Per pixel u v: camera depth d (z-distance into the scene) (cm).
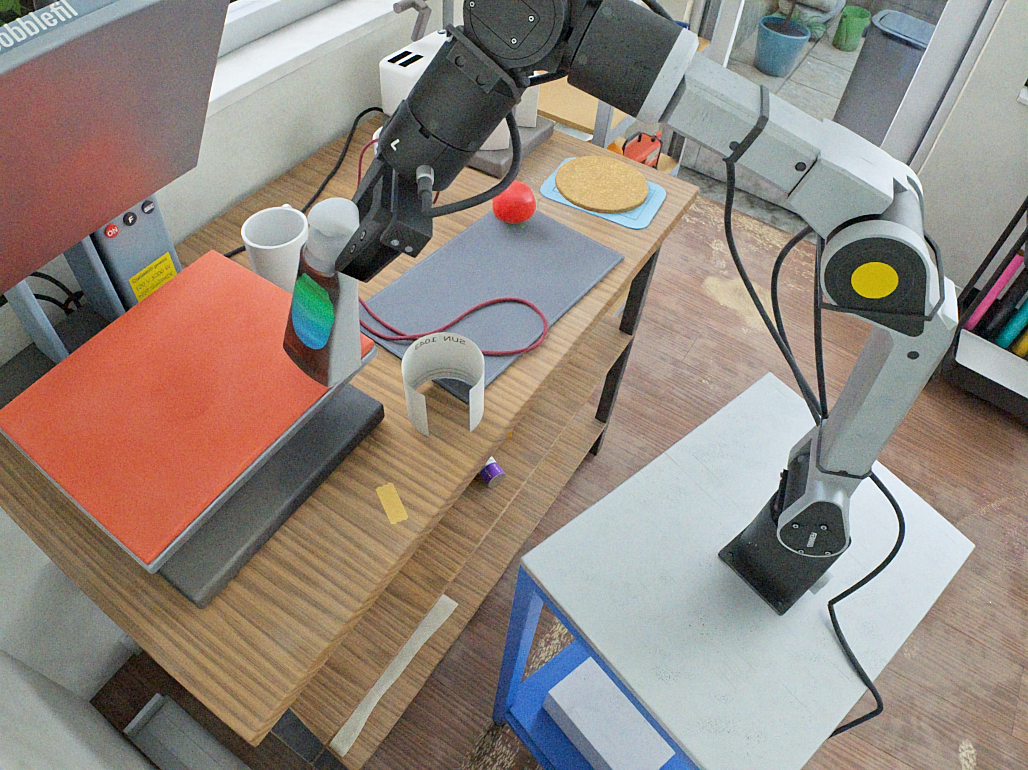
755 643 63.4
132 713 122.3
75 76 40.4
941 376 193.6
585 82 37.3
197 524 55.4
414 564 101.2
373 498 69.8
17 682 86.6
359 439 72.4
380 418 74.5
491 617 141.0
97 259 68.7
